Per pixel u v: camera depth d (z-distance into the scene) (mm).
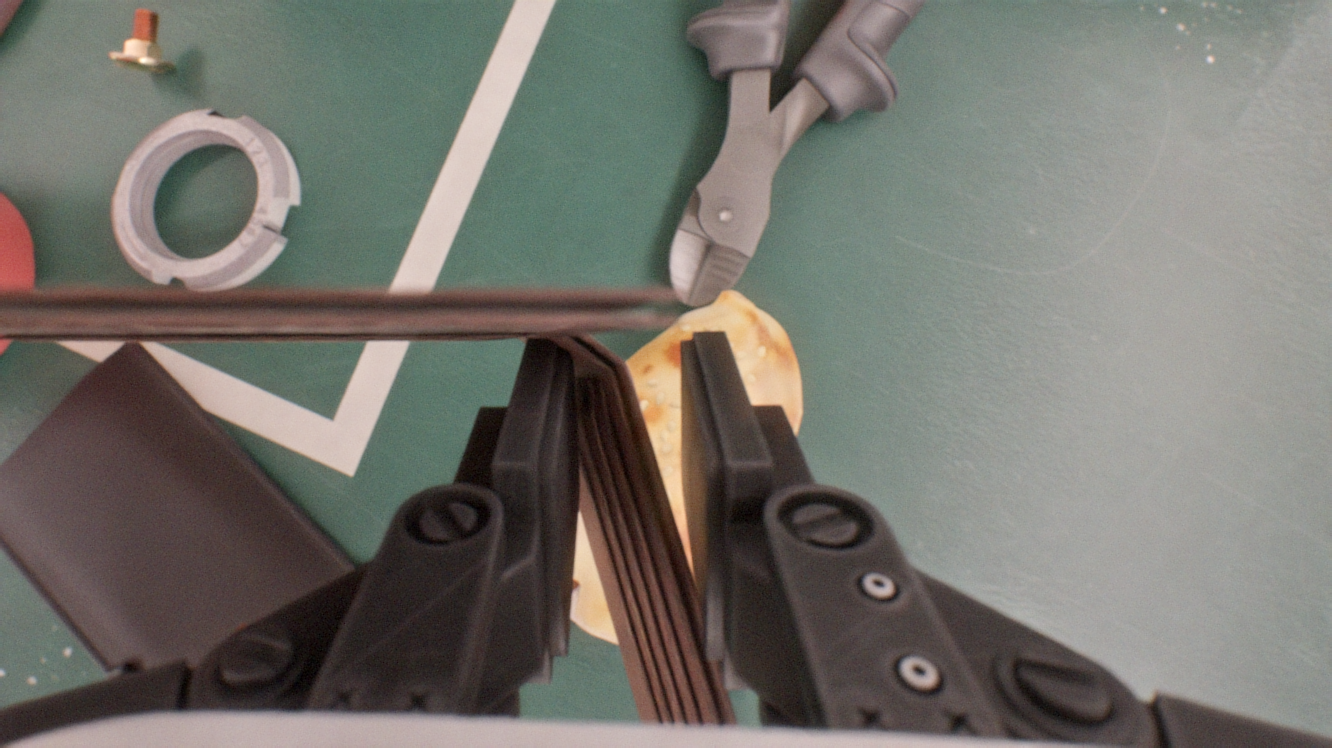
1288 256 202
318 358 223
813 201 219
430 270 225
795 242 216
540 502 85
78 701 67
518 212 227
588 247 222
